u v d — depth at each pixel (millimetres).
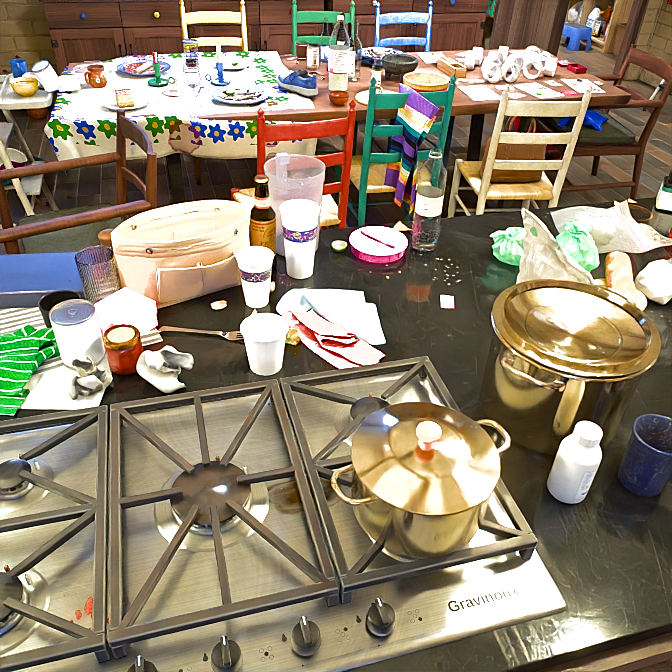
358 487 870
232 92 3014
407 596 875
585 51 7142
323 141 4689
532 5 5392
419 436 849
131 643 809
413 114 2728
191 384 1202
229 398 1176
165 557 859
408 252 1624
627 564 933
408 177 2945
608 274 1484
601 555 943
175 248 1284
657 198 1893
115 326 1210
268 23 4672
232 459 1056
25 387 1178
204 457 1000
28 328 1297
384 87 3256
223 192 3952
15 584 836
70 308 1194
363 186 3008
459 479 835
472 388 1224
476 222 1770
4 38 4679
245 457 1060
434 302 1450
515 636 841
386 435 887
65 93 2935
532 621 858
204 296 1434
